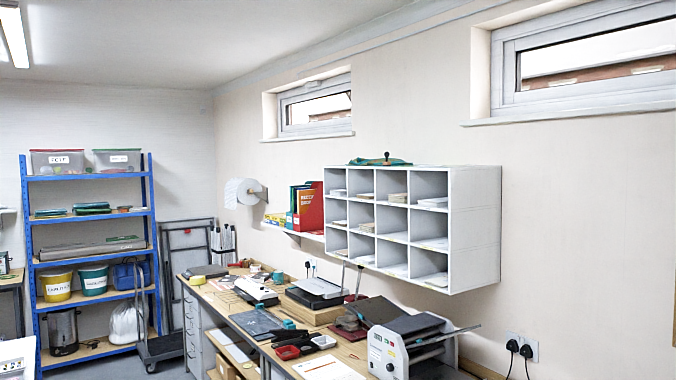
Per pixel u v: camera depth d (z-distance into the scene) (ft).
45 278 12.512
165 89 14.829
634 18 4.985
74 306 12.633
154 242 13.695
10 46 8.584
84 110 13.710
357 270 9.010
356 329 8.018
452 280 5.598
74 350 13.141
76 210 12.618
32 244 13.136
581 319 5.227
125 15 7.221
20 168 11.746
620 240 4.812
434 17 6.834
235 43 9.155
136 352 13.994
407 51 7.380
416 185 6.167
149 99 14.703
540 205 5.567
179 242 15.178
